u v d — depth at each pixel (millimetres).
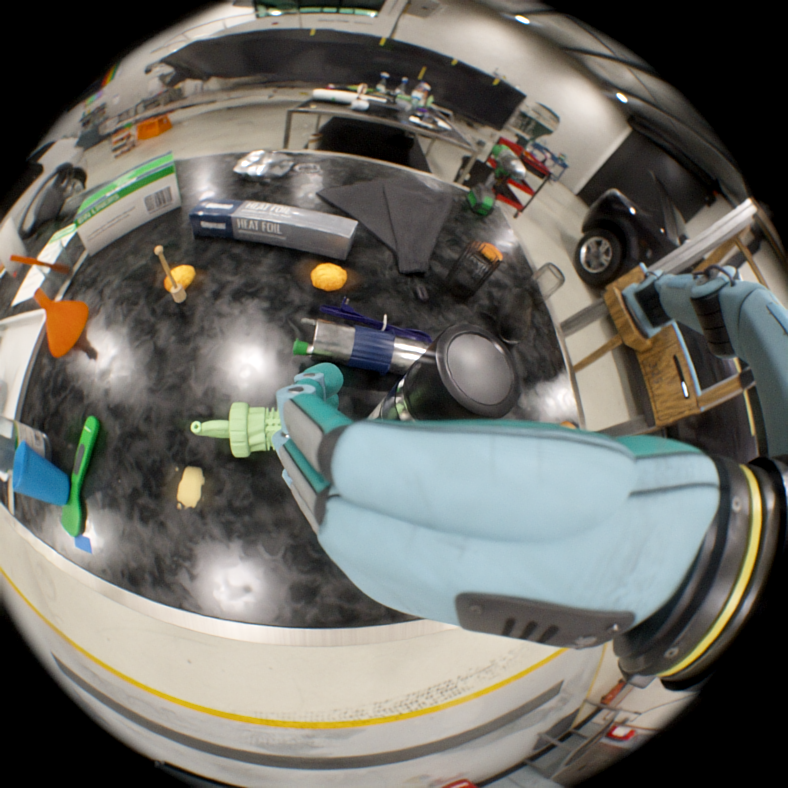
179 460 260
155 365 282
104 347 258
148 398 267
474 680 861
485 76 1631
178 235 355
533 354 478
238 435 240
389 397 211
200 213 320
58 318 189
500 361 151
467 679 859
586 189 5310
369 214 486
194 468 263
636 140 2314
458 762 500
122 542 195
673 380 419
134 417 253
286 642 221
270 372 328
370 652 846
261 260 381
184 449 266
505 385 146
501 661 931
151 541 214
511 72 2445
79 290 256
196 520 244
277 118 2381
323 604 252
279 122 2301
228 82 1658
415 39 1927
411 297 433
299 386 92
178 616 189
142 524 216
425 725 686
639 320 468
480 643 960
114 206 241
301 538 274
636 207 1438
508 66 2257
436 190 625
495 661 927
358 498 52
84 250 274
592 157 4315
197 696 477
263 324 346
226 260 364
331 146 1543
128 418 249
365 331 317
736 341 77
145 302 301
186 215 375
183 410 279
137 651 466
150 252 327
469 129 3012
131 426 248
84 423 218
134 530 209
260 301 356
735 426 689
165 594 194
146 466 242
